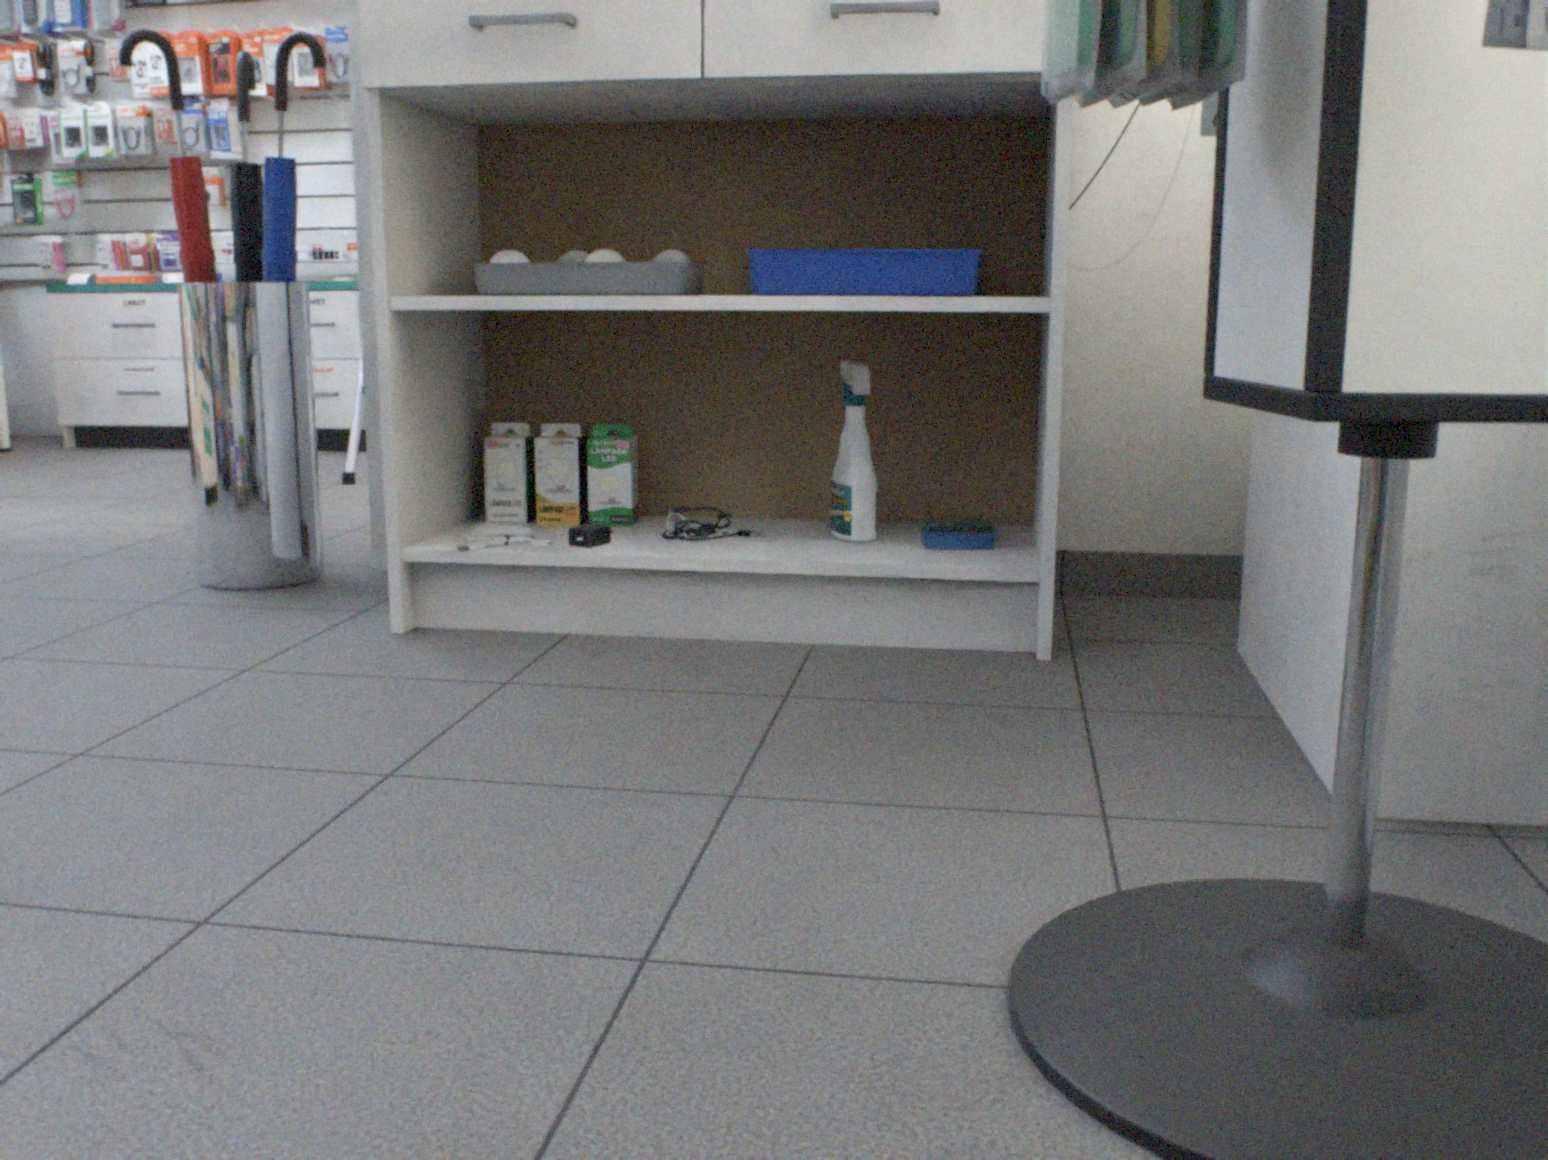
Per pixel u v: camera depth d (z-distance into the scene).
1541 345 0.743
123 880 1.127
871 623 1.893
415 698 1.647
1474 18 0.708
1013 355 2.101
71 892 1.103
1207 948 0.949
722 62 1.723
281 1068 0.854
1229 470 2.157
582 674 1.754
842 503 1.995
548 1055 0.873
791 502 2.198
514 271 1.946
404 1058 0.868
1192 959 0.935
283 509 2.241
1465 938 0.980
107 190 4.525
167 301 4.165
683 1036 0.897
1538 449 1.185
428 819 1.267
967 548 1.943
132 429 4.317
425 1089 0.834
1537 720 1.229
